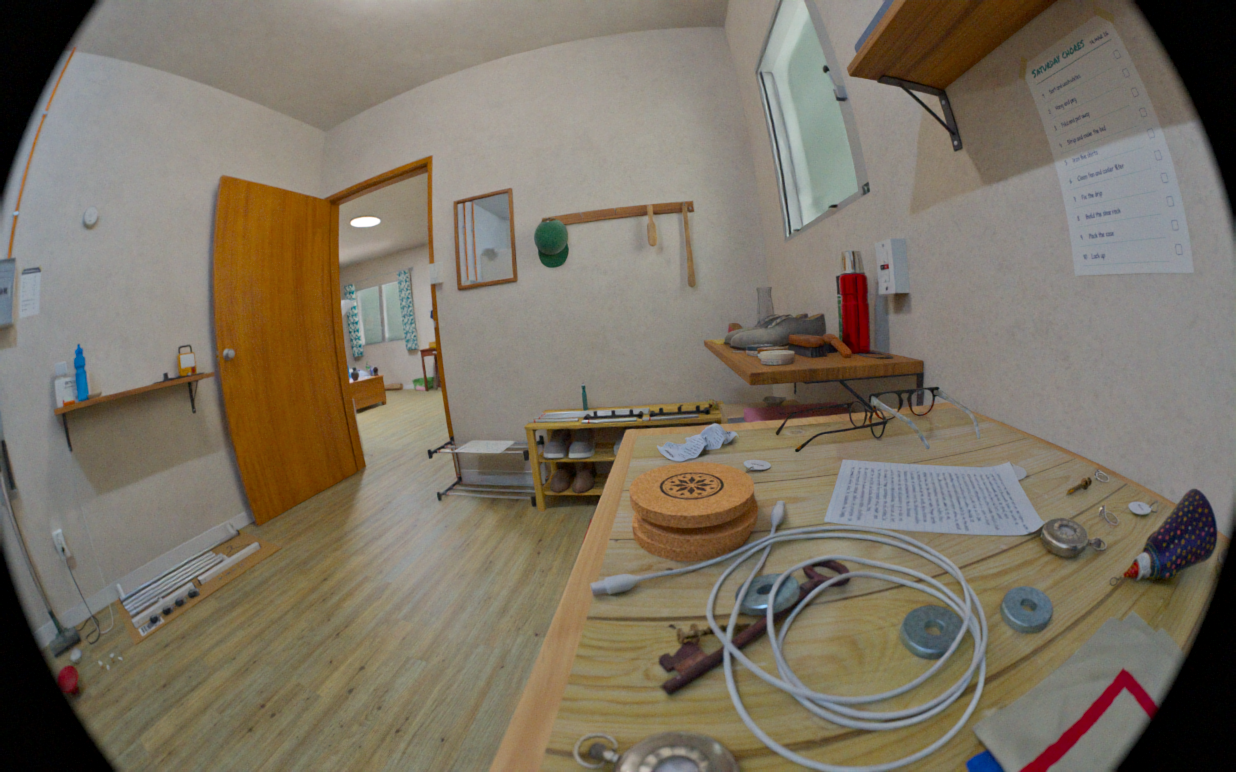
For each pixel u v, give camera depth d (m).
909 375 0.655
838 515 0.283
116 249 0.665
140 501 0.799
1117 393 0.172
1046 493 0.198
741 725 0.119
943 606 0.148
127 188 0.640
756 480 0.381
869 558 0.218
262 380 1.687
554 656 0.177
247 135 1.409
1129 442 0.146
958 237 0.481
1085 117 0.128
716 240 1.918
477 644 0.964
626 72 1.826
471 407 2.241
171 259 1.058
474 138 1.998
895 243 0.666
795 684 0.133
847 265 0.797
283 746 0.395
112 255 0.645
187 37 0.502
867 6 0.478
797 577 0.219
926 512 0.249
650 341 2.043
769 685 0.139
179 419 1.147
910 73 0.377
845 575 0.194
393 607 1.096
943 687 0.097
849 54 0.643
